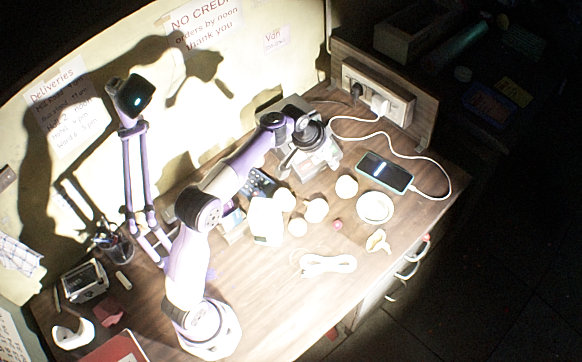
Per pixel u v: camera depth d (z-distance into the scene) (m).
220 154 1.223
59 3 0.565
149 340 0.904
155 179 1.103
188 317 0.703
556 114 2.260
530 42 1.420
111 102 0.842
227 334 0.859
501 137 1.150
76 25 0.495
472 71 1.330
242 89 1.136
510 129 1.167
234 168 0.654
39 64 0.453
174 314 0.707
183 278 0.661
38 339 0.897
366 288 0.959
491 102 1.228
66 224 0.938
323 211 1.069
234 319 0.887
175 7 0.806
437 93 1.268
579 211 1.834
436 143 1.776
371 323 1.637
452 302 1.652
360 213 1.053
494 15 1.567
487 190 1.726
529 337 1.493
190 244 0.644
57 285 0.992
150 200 0.795
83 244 1.027
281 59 1.171
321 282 0.977
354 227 1.057
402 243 1.021
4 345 0.651
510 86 1.282
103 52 0.745
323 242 1.039
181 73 0.943
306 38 1.187
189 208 0.611
